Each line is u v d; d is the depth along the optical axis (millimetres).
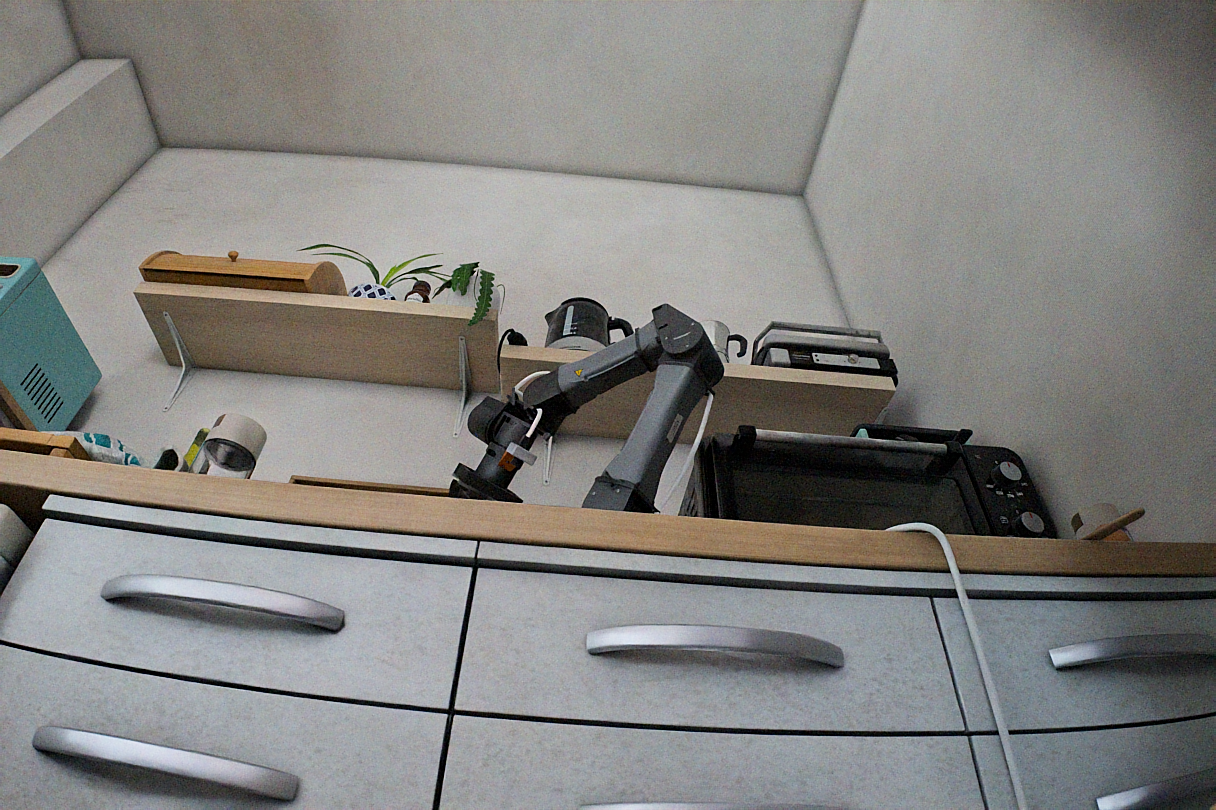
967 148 1248
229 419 678
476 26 1906
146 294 1341
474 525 557
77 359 1300
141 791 403
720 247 2005
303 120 2135
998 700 462
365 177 2137
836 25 1851
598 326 1442
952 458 942
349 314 1361
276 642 488
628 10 1857
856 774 452
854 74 1855
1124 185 833
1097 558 575
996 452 991
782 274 1931
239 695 457
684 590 547
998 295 1126
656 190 2214
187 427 1379
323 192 2058
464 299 1416
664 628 494
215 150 2211
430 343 1411
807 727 474
